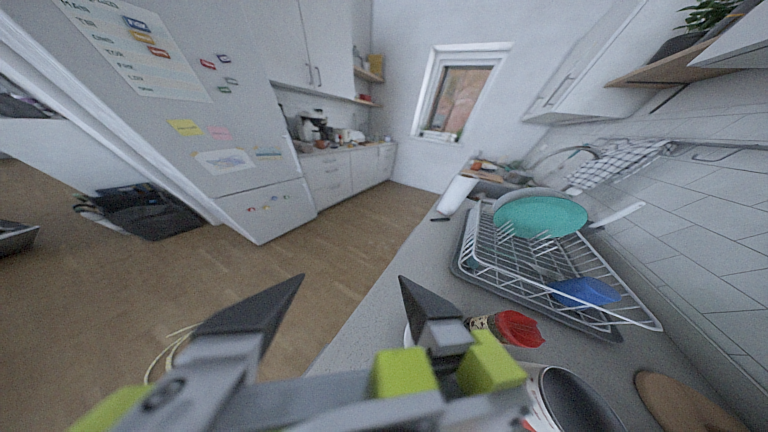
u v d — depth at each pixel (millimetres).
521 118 1588
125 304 828
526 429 187
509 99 1539
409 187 2753
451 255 427
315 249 1298
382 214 1884
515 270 382
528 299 318
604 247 493
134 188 1520
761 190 301
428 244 455
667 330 306
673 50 503
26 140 1062
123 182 1453
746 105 391
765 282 251
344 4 1096
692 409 212
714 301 281
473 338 84
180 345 718
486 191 1094
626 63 641
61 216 1300
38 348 662
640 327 312
